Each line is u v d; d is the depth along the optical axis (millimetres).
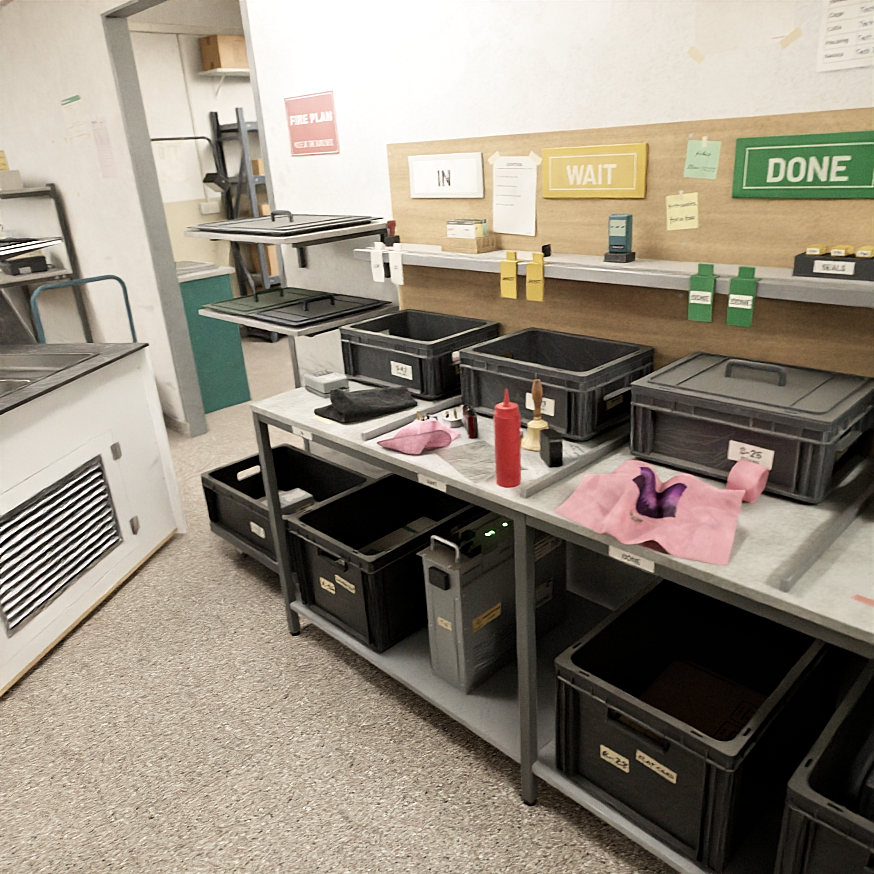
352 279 2710
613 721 1499
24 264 4539
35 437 2325
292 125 2678
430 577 1856
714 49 1566
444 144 2105
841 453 1422
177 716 2120
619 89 1747
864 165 1374
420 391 2053
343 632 2226
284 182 2827
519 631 1579
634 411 1561
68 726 2111
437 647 1966
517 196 1975
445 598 1868
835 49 1409
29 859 1710
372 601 2036
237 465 2922
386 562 2035
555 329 2024
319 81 2503
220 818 1782
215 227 2470
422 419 1840
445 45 2074
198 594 2710
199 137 4462
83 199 4307
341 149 2530
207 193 6014
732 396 1411
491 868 1614
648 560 1270
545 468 1587
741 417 1394
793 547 1232
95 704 2190
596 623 2187
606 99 1778
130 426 2796
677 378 1551
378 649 2097
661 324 1787
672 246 1704
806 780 1239
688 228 1662
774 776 1584
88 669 2345
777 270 1517
